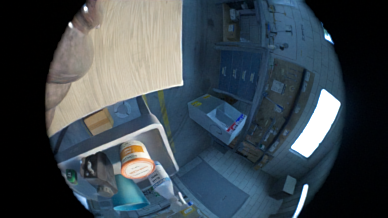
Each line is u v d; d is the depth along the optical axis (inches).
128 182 8.34
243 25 47.12
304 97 29.95
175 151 68.12
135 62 6.52
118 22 3.41
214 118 53.97
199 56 47.60
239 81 48.27
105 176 4.05
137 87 7.64
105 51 4.04
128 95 7.26
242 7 33.49
